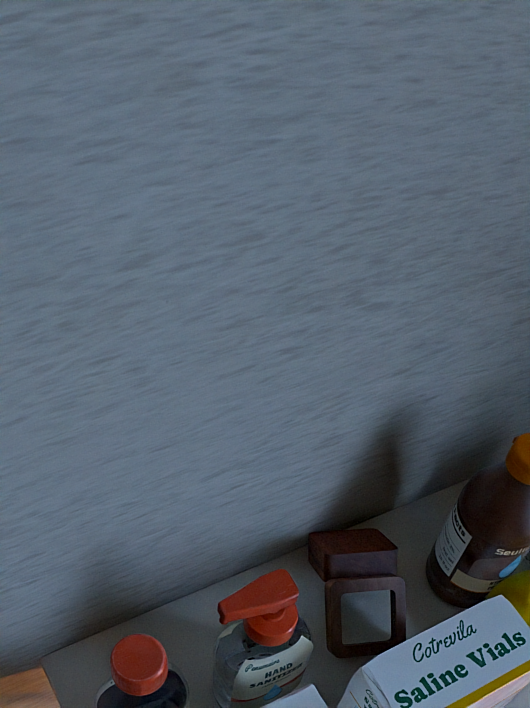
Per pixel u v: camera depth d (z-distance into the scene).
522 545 0.560
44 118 0.258
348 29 0.277
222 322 0.394
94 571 0.538
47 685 0.650
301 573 0.650
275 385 0.460
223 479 0.520
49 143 0.268
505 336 0.531
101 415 0.411
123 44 0.246
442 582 0.629
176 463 0.480
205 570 0.615
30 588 0.517
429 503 0.691
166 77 0.265
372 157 0.342
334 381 0.484
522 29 0.308
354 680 0.507
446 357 0.520
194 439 0.468
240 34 0.262
